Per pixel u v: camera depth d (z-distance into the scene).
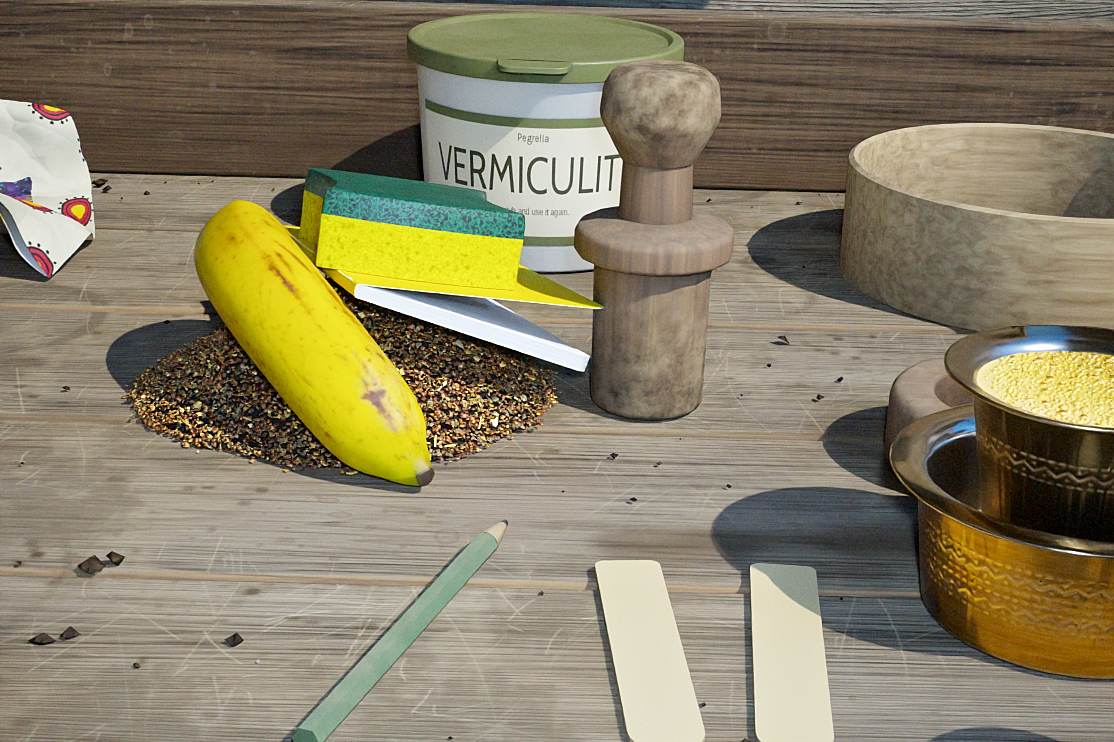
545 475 0.576
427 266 0.599
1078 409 0.460
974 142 0.847
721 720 0.439
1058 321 0.706
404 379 0.601
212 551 0.519
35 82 0.896
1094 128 0.903
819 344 0.701
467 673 0.457
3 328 0.693
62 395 0.630
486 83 0.744
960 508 0.456
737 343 0.700
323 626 0.478
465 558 0.502
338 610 0.486
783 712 0.439
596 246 0.596
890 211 0.734
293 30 0.887
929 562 0.483
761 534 0.539
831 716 0.438
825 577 0.514
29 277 0.753
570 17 0.841
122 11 0.883
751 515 0.552
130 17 0.884
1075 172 0.844
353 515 0.544
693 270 0.593
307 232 0.663
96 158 0.910
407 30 0.886
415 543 0.527
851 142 0.906
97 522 0.535
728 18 0.885
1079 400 0.466
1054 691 0.456
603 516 0.548
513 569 0.513
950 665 0.467
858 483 0.577
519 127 0.747
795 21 0.885
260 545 0.524
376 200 0.593
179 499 0.552
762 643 0.471
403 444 0.552
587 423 0.618
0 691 0.443
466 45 0.771
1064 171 0.846
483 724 0.434
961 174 0.852
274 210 0.859
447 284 0.603
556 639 0.475
